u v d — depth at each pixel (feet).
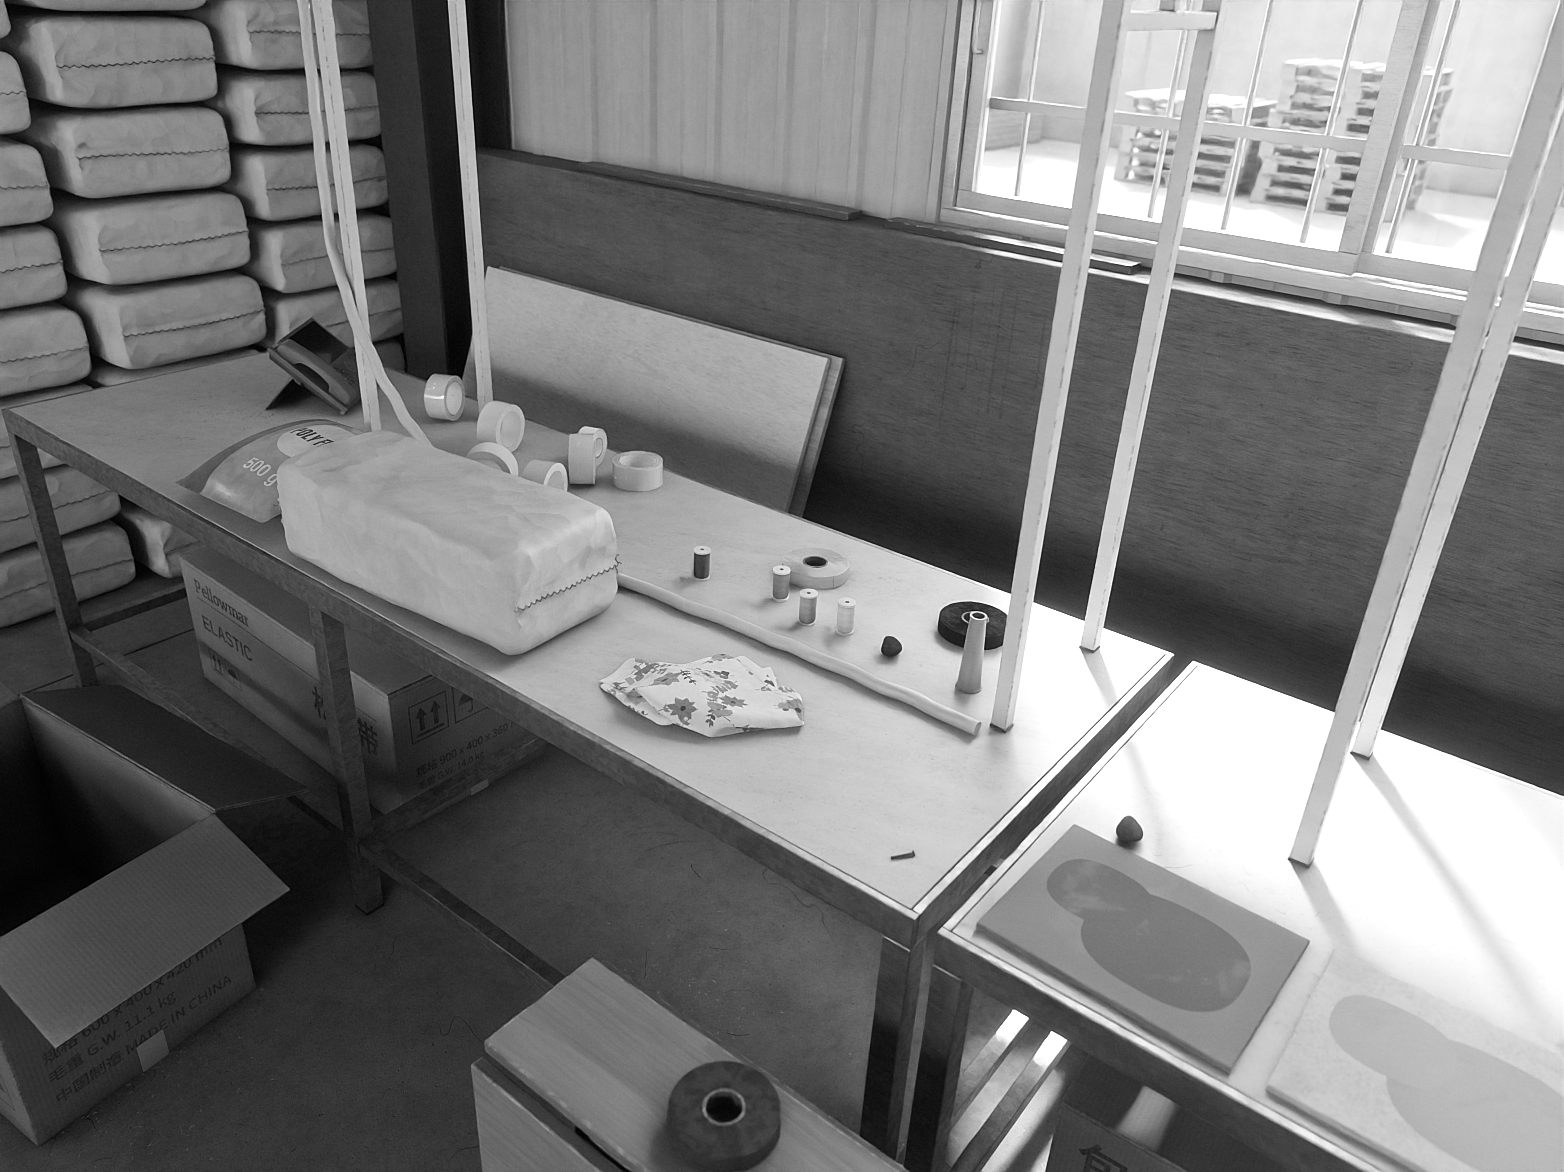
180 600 11.243
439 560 5.906
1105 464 8.218
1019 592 5.273
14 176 9.447
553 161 10.933
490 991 7.194
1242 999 4.149
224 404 9.041
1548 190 4.364
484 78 11.282
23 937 5.663
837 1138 4.098
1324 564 7.508
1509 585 6.881
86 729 7.098
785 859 4.825
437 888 7.106
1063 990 4.186
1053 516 8.617
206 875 6.218
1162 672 6.247
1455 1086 3.857
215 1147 6.184
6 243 9.707
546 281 11.073
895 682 5.947
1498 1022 4.147
